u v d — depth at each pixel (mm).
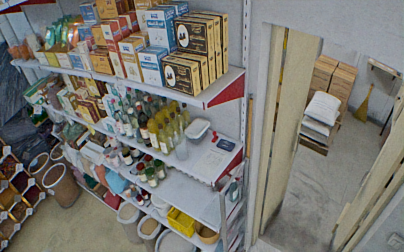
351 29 683
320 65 3248
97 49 1013
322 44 3420
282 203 2824
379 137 3776
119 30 854
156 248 2301
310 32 776
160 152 1420
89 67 1096
